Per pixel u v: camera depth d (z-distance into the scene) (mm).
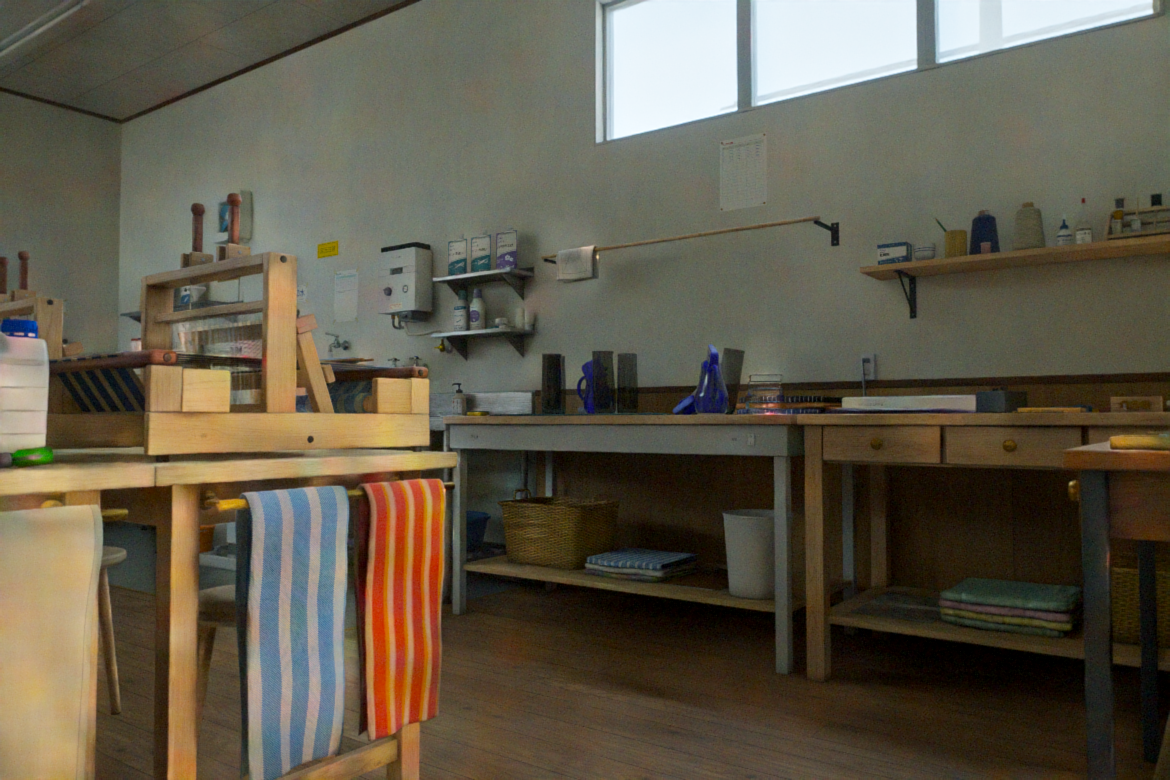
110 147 6638
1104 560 1202
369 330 4917
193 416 1330
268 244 5520
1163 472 1192
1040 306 2903
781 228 3459
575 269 3785
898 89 3203
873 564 3110
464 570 3519
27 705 1019
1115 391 2769
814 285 3371
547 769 1945
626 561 3173
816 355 3358
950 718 2274
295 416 1477
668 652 2924
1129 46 2774
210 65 5679
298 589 1317
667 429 2932
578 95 4084
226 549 4808
